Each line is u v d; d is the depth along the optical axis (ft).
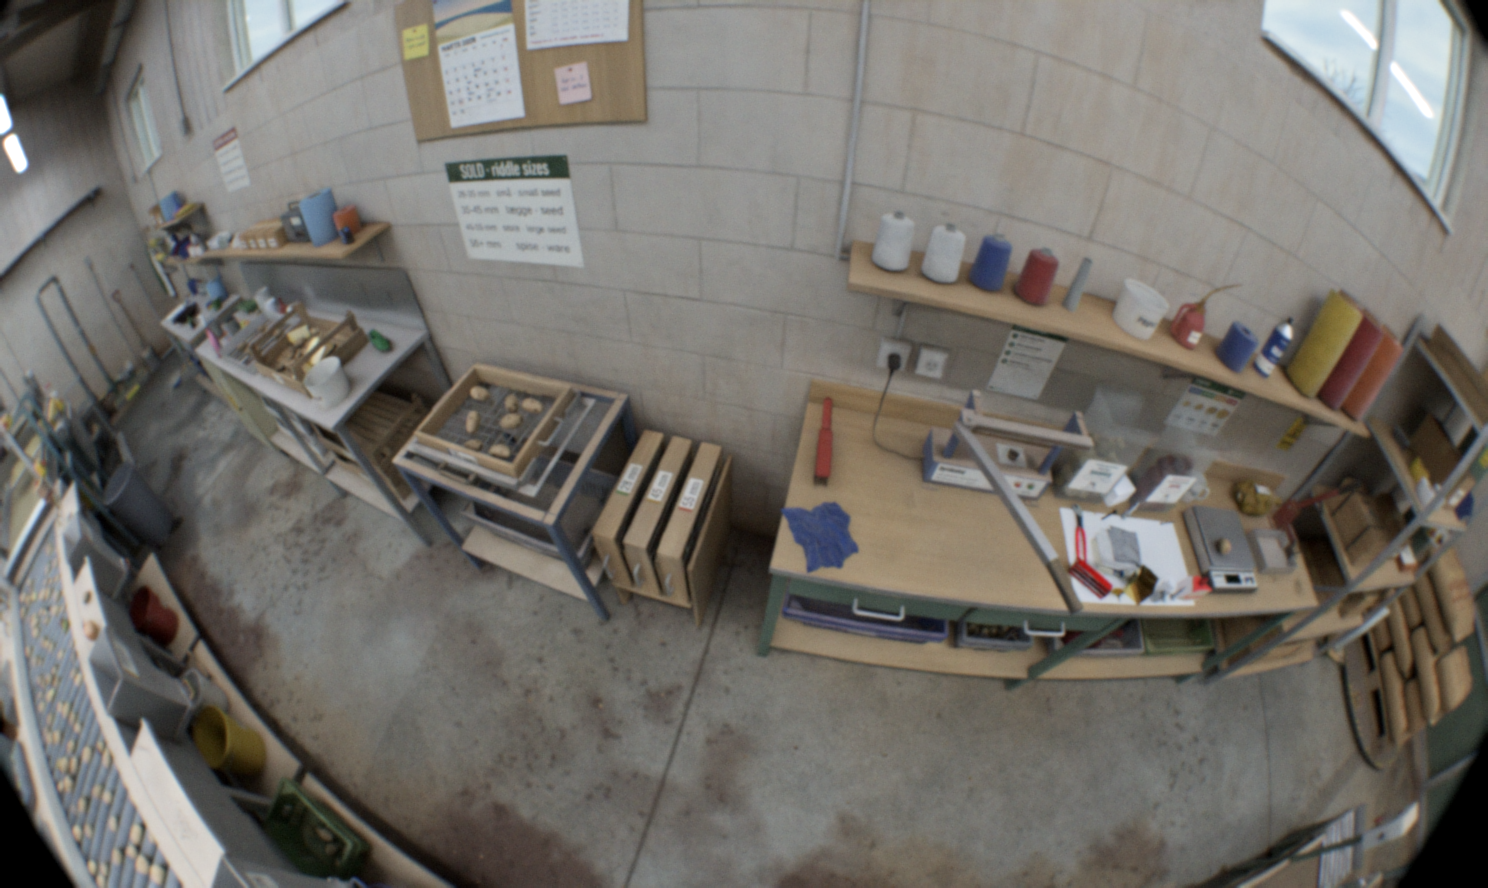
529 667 5.232
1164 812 2.851
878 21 2.488
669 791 4.189
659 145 3.519
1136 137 2.338
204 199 5.486
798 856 3.573
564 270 4.621
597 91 3.253
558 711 4.832
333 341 5.598
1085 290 3.278
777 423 5.293
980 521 3.770
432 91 3.436
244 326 6.195
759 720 4.911
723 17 2.714
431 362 6.121
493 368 5.720
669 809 4.015
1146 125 2.244
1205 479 3.546
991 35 2.306
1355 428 1.991
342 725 3.969
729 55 2.907
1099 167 2.612
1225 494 3.700
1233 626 4.198
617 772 4.319
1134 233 2.805
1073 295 2.936
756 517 6.687
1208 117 1.941
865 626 4.703
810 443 4.465
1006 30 2.243
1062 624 3.292
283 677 4.164
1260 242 2.264
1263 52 1.324
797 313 4.281
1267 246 2.243
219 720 2.445
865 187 3.347
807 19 2.603
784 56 2.828
